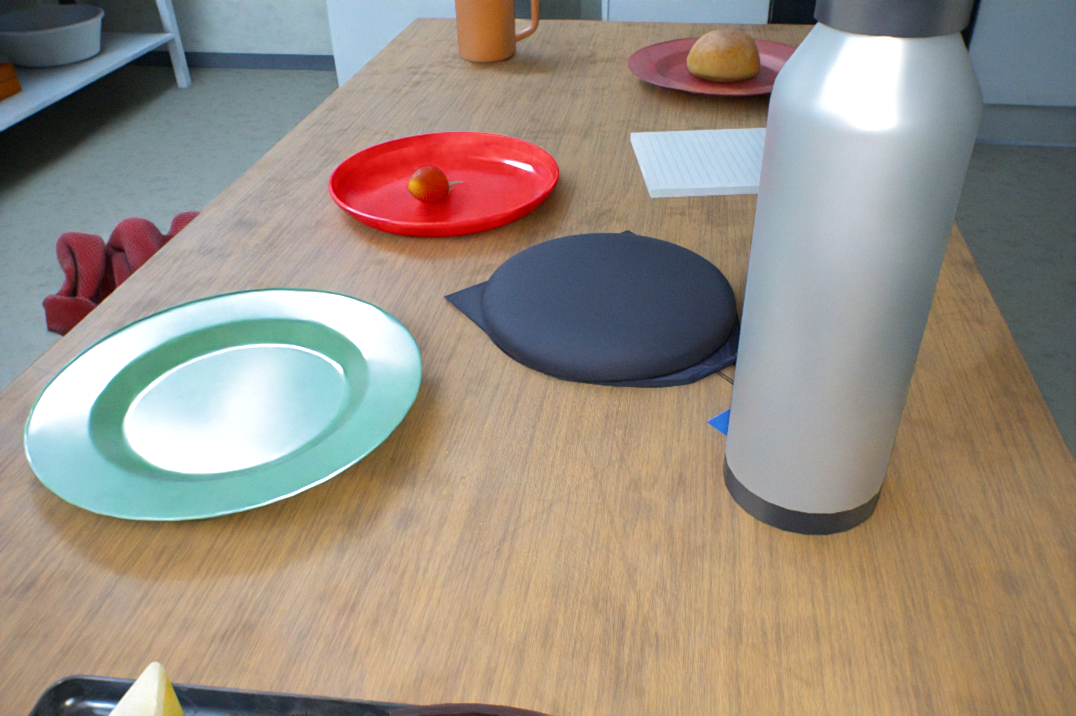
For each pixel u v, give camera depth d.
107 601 0.440
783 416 0.429
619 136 0.951
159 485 0.485
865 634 0.414
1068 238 2.327
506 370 0.596
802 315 0.396
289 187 0.858
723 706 0.384
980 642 0.408
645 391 0.573
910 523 0.472
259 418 0.551
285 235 0.772
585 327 0.596
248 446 0.529
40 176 2.832
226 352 0.613
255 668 0.406
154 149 3.006
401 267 0.719
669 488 0.498
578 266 0.663
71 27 3.025
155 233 1.244
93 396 0.555
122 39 3.371
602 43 1.252
